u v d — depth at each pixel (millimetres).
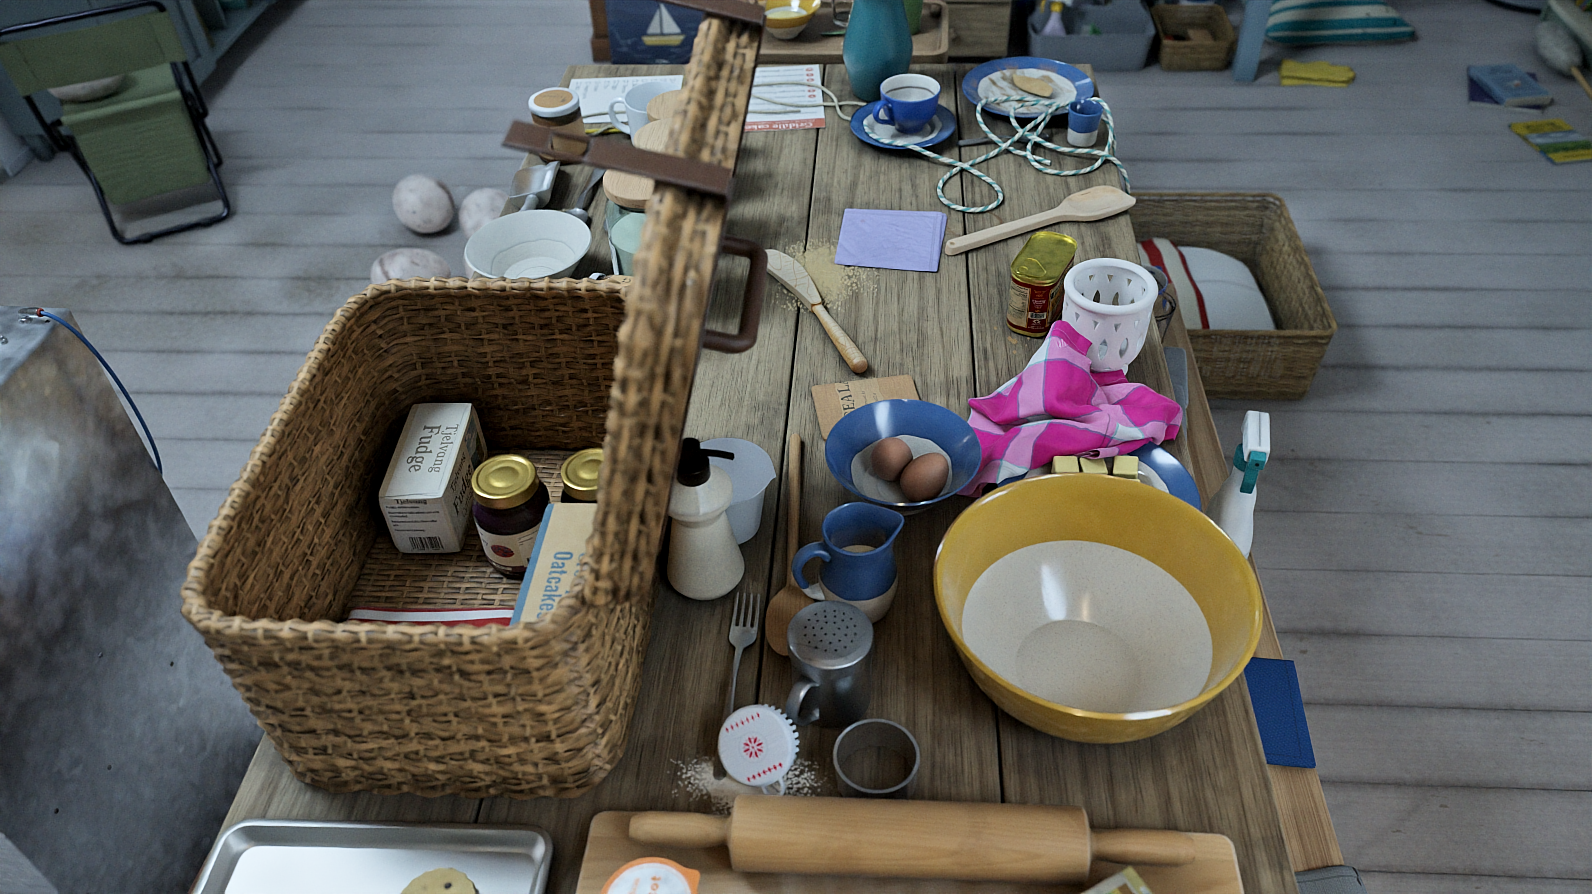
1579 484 2264
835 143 1775
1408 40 3645
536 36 3850
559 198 1685
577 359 1208
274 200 3158
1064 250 1412
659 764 1015
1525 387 2469
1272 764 1337
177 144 2967
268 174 3258
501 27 3908
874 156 1744
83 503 1424
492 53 3768
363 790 1005
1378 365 2535
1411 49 3601
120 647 1504
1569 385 2470
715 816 916
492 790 989
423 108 3512
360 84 3638
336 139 3390
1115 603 1090
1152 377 1365
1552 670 1959
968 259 1550
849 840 880
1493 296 2698
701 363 1407
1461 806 1787
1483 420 2401
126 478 1499
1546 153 3123
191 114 3052
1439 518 2211
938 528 1203
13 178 3283
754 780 976
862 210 1631
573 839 966
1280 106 3368
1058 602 1100
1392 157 3149
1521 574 2109
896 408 1247
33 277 2927
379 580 1163
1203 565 1036
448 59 3746
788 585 1141
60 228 3088
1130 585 1087
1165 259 2624
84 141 2850
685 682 1075
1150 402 1290
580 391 1239
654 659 1095
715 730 1038
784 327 1453
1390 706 1919
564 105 1699
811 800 904
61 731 1407
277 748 993
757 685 1077
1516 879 1702
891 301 1485
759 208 1651
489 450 1294
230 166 3296
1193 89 3456
